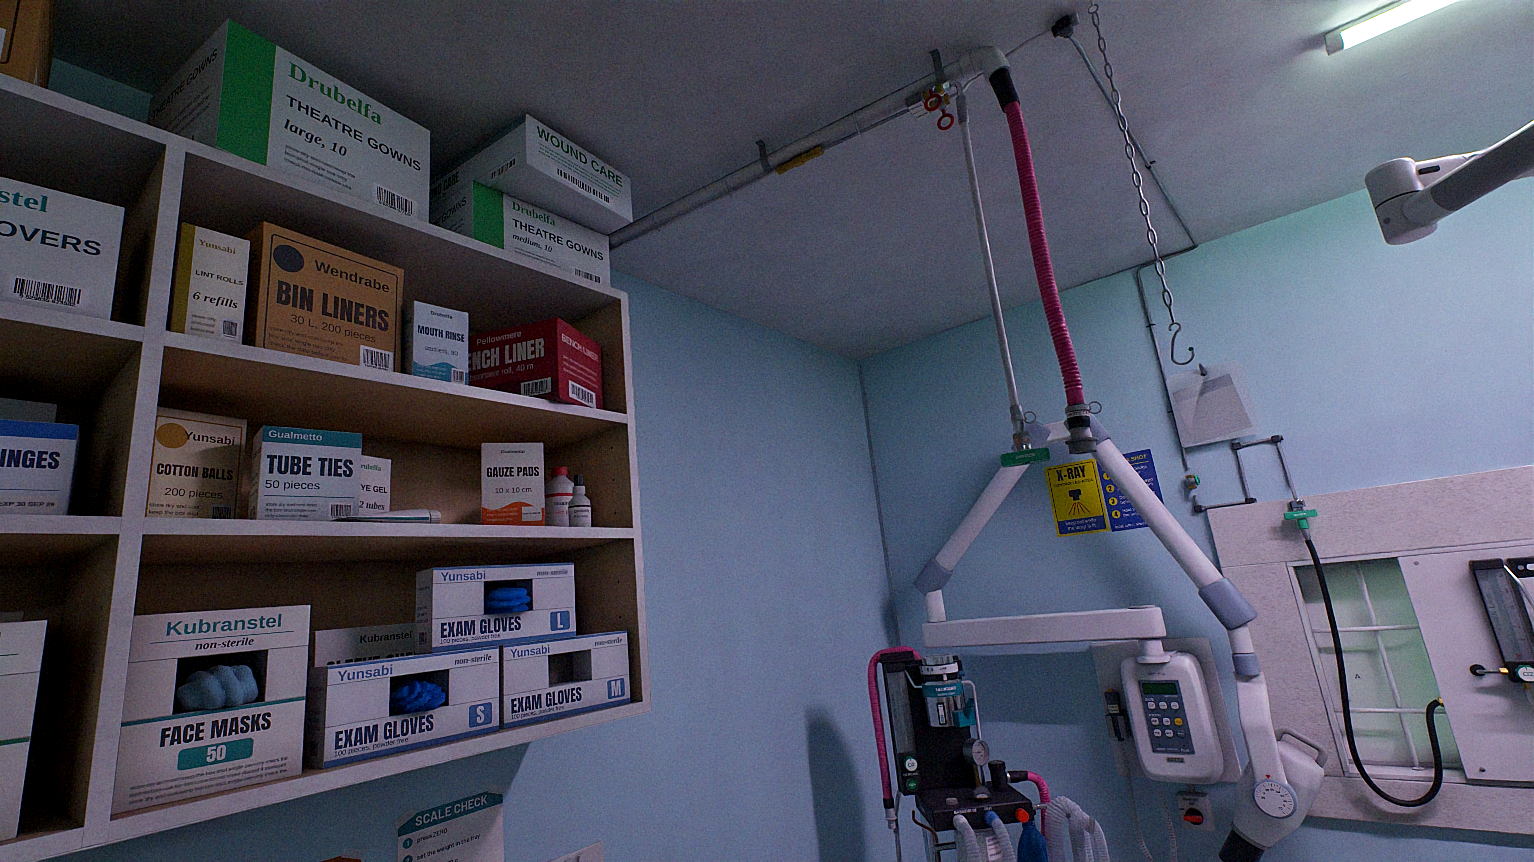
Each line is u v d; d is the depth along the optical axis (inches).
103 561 31.00
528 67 45.69
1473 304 66.29
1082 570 85.05
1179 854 75.42
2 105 30.71
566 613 45.94
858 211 66.90
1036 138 58.55
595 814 57.25
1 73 29.93
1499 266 65.51
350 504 39.03
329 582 45.99
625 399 53.35
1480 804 61.59
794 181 61.07
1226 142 61.90
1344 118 60.19
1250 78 53.90
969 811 65.15
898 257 76.98
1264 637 72.56
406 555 47.17
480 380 49.52
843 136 52.59
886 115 50.75
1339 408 71.57
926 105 47.30
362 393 40.84
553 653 44.83
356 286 41.58
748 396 85.96
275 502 36.64
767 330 92.42
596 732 59.05
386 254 45.55
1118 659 80.99
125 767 29.15
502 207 49.97
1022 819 63.95
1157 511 75.78
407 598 49.52
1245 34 49.29
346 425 46.44
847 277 80.55
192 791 30.45
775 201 63.81
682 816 63.91
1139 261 84.28
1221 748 73.86
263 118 37.82
